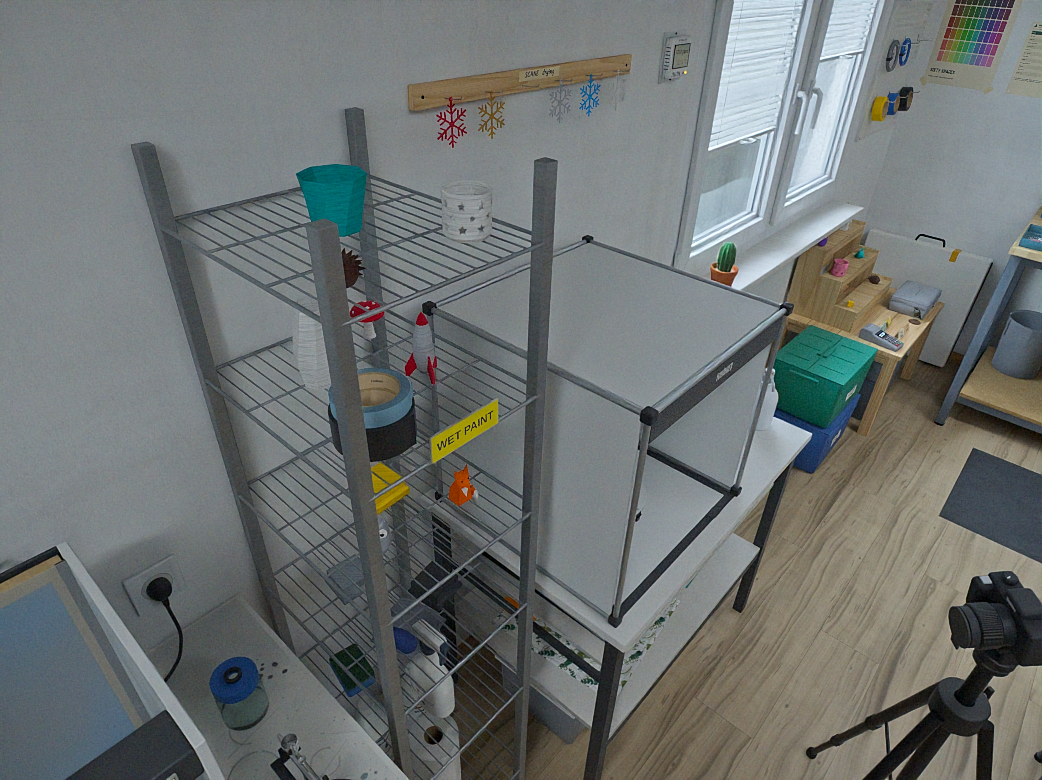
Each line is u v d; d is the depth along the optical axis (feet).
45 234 2.588
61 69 2.418
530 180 4.645
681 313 4.193
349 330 2.176
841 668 6.697
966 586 7.620
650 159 5.716
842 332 9.657
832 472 9.246
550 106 4.498
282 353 3.656
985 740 3.620
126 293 2.908
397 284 4.094
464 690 6.386
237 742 3.328
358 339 4.032
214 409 3.361
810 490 8.922
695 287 4.523
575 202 5.146
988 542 8.210
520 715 4.835
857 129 9.629
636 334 3.947
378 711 4.968
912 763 4.030
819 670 6.672
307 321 3.001
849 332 9.657
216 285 3.211
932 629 7.116
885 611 7.299
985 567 7.868
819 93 7.493
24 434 2.817
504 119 4.223
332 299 2.074
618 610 4.096
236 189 3.097
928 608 7.347
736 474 5.417
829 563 7.858
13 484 2.862
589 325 4.023
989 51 9.816
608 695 4.498
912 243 11.331
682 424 5.292
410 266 4.117
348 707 5.546
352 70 3.300
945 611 7.318
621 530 3.766
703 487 5.240
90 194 2.652
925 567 7.844
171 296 3.065
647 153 5.643
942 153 10.754
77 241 2.683
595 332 3.952
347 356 2.213
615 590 4.375
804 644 6.921
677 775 5.778
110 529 3.291
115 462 3.175
